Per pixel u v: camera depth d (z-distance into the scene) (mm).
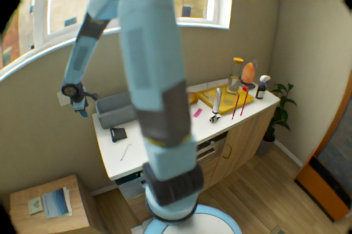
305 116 1439
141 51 230
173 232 492
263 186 1432
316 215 977
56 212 614
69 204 703
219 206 1280
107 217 1083
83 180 1072
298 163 1626
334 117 1014
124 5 199
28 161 647
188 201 428
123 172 573
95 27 279
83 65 374
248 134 1107
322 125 1234
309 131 1422
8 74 332
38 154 699
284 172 1558
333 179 1017
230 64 1295
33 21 366
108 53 721
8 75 335
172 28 240
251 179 1513
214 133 785
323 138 1171
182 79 290
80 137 880
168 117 271
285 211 1146
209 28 969
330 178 1064
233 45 1184
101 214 1092
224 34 1068
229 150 1054
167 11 219
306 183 1245
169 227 520
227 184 1474
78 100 516
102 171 1149
